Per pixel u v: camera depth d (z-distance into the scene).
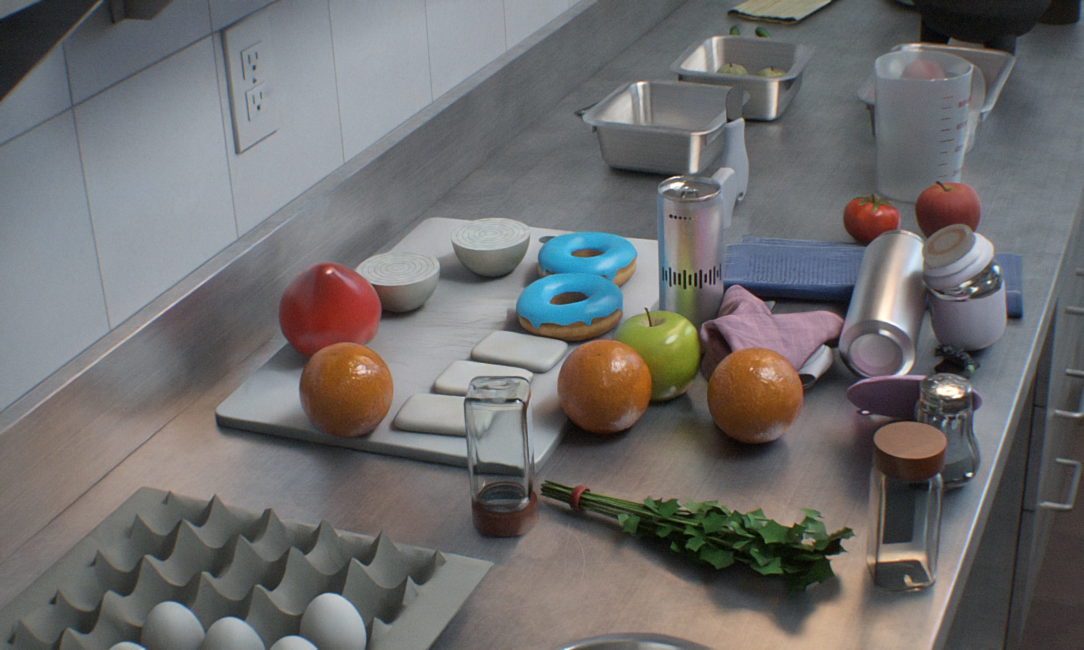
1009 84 2.130
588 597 1.156
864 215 1.654
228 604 1.127
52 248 1.262
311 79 1.590
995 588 2.208
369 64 1.692
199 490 1.308
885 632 1.100
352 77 1.663
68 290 1.289
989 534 2.176
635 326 1.390
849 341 1.395
